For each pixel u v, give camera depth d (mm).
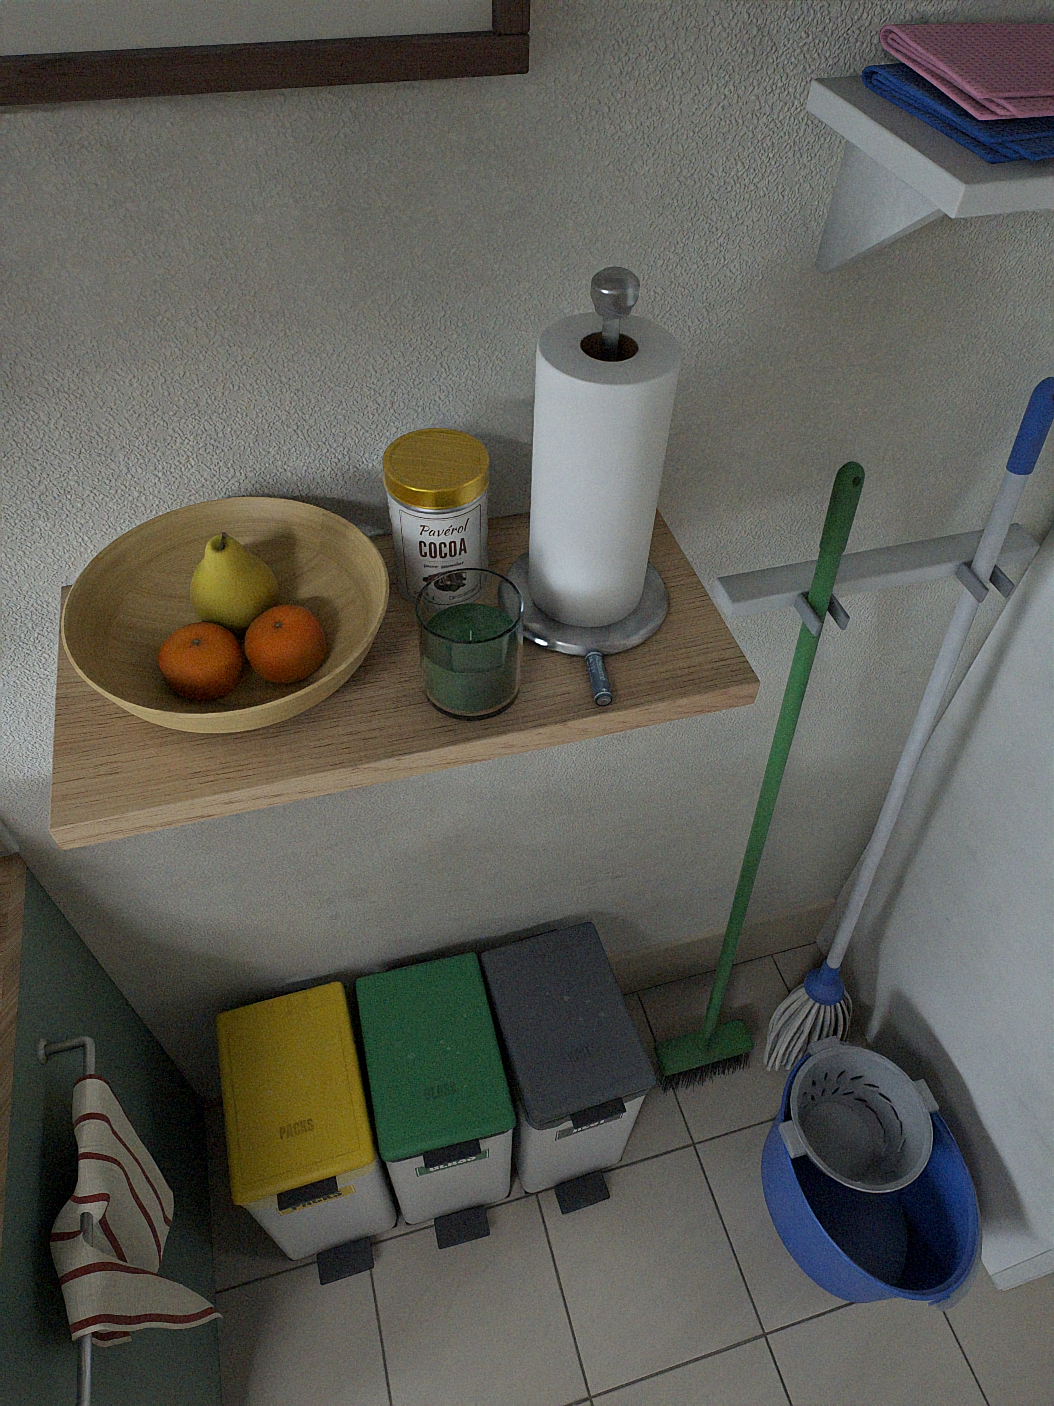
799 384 877
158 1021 1462
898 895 1641
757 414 890
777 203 737
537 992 1427
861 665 1265
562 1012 1408
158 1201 1117
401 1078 1339
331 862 1262
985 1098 1508
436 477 719
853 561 1073
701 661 775
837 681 1278
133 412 717
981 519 1103
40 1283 897
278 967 1440
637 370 621
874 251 728
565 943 1481
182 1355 1300
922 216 651
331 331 713
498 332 752
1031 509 1115
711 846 1546
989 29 649
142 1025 1432
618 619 782
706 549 1010
